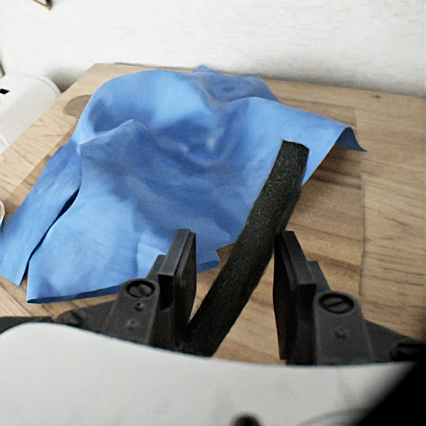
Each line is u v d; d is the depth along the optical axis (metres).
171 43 0.443
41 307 0.202
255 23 0.338
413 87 0.230
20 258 0.237
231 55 0.387
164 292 0.074
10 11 0.666
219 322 0.073
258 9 0.326
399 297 0.105
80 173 0.312
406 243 0.128
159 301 0.068
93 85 0.481
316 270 0.066
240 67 0.388
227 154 0.259
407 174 0.167
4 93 0.590
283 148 0.094
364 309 0.114
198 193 0.242
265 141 0.226
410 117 0.206
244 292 0.082
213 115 0.262
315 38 0.295
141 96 0.334
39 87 0.575
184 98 0.292
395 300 0.105
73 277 0.199
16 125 0.521
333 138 0.182
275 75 0.358
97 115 0.344
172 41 0.439
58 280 0.201
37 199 0.295
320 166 0.218
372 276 0.127
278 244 0.079
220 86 0.307
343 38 0.271
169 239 0.189
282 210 0.082
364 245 0.147
